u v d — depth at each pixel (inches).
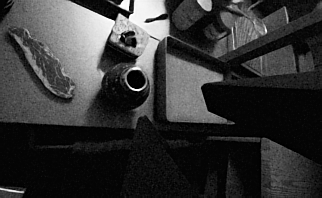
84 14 11.34
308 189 31.79
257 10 36.23
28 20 9.20
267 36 16.25
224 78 20.96
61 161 37.32
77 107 10.20
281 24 29.67
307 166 33.64
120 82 9.12
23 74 8.73
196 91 16.97
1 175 30.61
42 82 9.22
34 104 8.85
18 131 33.35
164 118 12.79
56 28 10.09
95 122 10.76
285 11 29.31
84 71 10.79
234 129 88.30
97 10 12.01
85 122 10.37
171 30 16.88
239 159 52.97
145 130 2.04
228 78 20.41
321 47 58.94
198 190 60.49
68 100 9.94
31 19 9.30
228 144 82.11
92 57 11.27
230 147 82.88
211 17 17.46
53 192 35.51
